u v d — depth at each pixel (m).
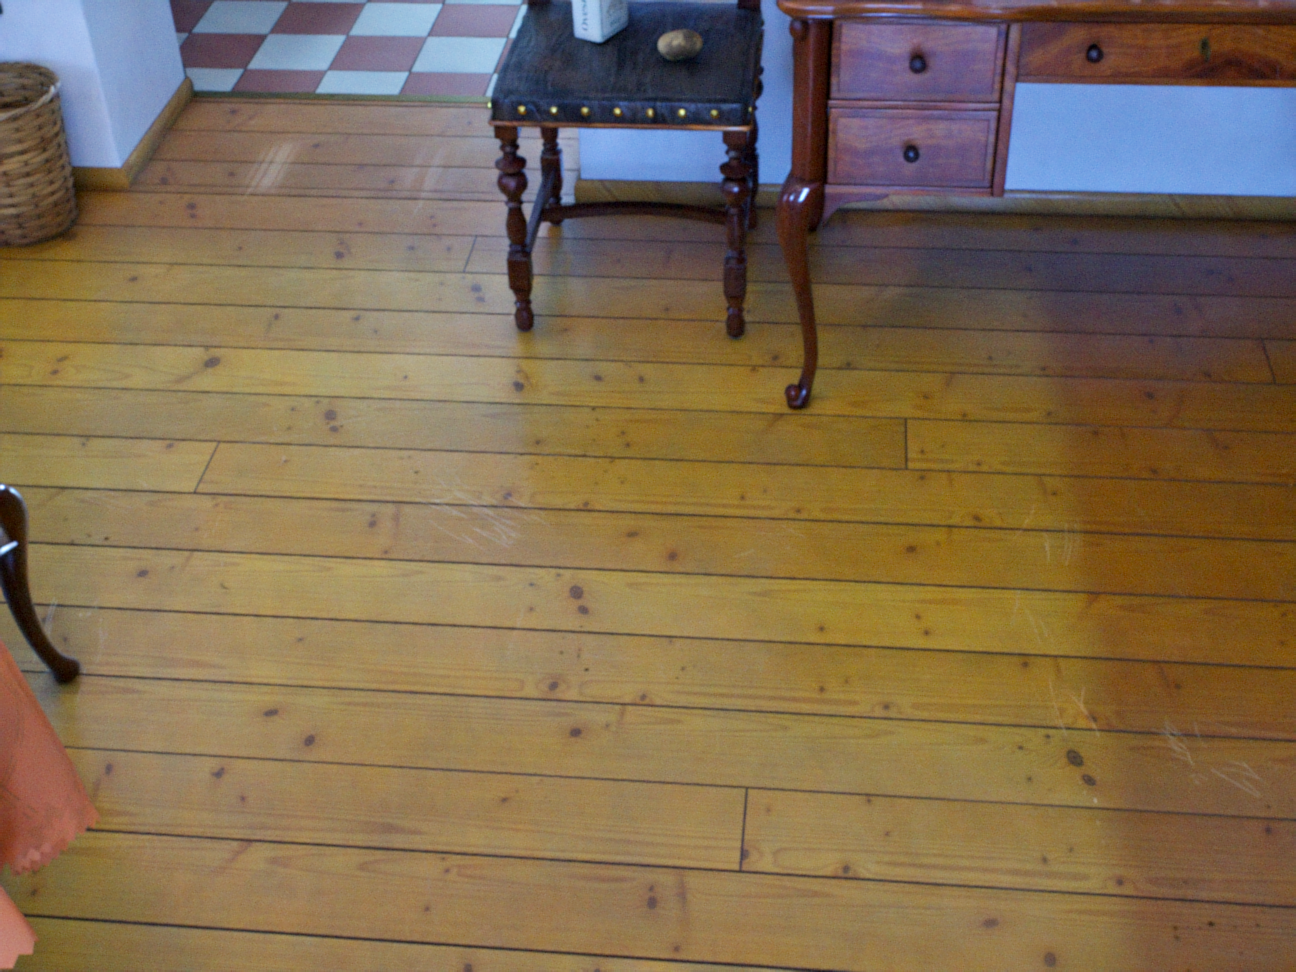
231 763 2.443
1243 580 2.682
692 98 2.964
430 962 2.170
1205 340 3.200
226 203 3.714
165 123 3.966
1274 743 2.416
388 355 3.239
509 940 2.193
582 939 2.191
